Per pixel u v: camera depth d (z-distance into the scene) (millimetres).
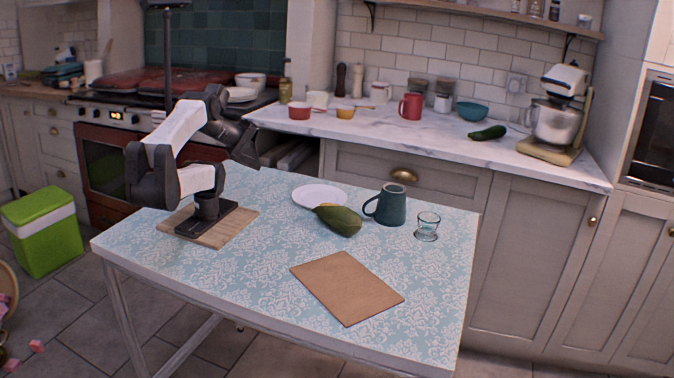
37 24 2619
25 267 1825
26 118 2158
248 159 1026
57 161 2153
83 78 2115
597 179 1196
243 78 1825
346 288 818
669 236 1137
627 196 1156
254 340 1694
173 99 1737
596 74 1480
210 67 2203
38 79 2253
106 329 1615
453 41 1722
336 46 1920
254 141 1002
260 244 952
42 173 2279
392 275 877
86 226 2377
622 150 1113
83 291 1818
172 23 2176
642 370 1356
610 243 1243
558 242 1317
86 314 1674
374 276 862
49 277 1861
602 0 1406
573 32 1341
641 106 1040
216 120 900
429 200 1426
